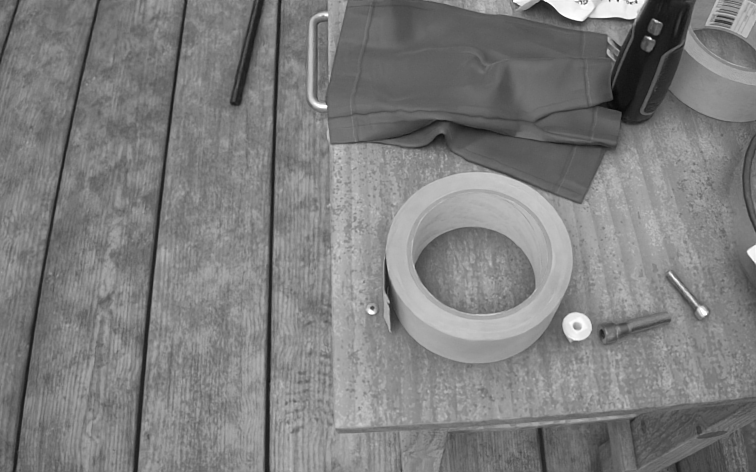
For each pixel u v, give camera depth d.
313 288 1.338
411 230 0.433
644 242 0.470
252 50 1.614
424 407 0.428
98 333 1.317
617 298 0.453
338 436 1.210
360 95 0.518
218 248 1.386
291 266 1.361
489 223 0.474
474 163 0.505
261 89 1.561
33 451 1.218
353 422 0.426
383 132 0.511
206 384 1.263
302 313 1.316
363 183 0.502
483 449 1.187
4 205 1.460
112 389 1.266
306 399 1.242
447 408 0.427
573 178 0.493
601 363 0.434
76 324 1.328
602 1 0.566
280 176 1.454
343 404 0.432
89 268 1.381
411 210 0.439
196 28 1.657
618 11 0.561
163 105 1.557
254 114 1.530
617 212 0.482
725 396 0.420
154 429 1.230
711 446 1.023
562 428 1.195
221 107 1.544
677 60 0.452
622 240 0.472
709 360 0.431
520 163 0.499
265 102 1.544
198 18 1.672
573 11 0.553
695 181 0.490
